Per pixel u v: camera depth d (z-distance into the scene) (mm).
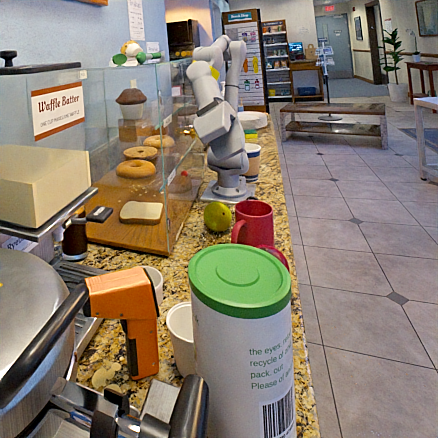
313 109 4039
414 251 1757
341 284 1594
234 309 284
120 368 420
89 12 1299
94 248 733
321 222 2211
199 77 827
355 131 3769
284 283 304
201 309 310
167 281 597
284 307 287
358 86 8020
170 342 457
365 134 3604
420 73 5365
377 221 2118
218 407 290
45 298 291
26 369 196
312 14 7116
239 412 278
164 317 507
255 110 5491
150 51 1927
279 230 727
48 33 1036
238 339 282
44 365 234
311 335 1318
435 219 2034
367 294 1500
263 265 339
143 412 289
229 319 287
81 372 418
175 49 4212
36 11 991
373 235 1970
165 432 196
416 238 1871
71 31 1163
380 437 908
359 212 2267
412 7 5613
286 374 283
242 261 348
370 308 1413
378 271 1645
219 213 740
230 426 282
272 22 7177
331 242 1965
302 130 4104
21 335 248
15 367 197
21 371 195
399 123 4380
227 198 908
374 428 935
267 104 5460
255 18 5538
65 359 256
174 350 407
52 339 218
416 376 1074
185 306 451
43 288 306
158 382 319
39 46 988
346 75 9791
